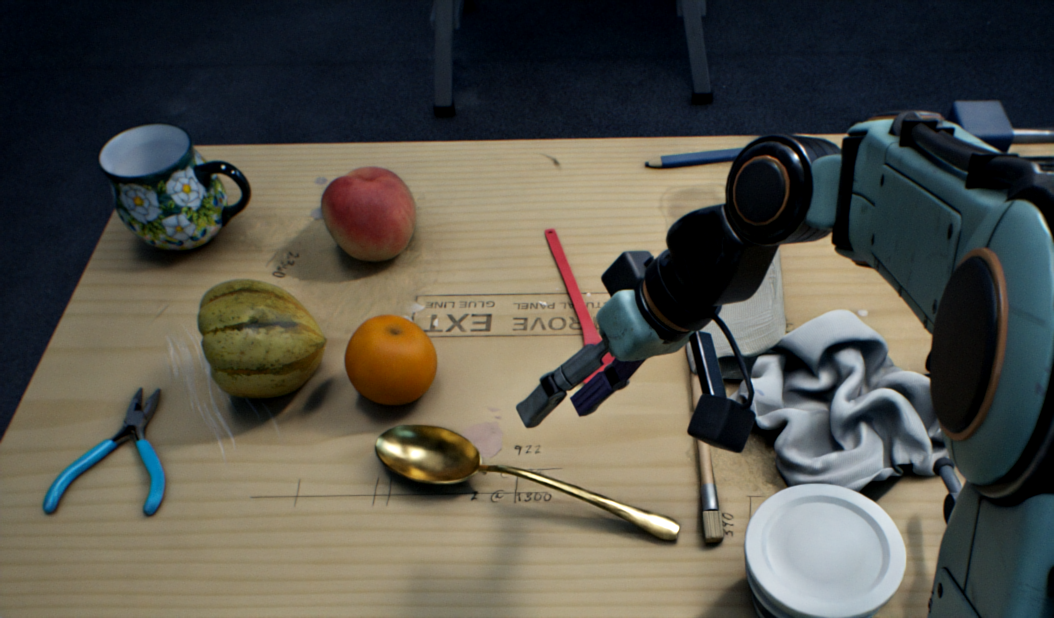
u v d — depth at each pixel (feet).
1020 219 0.548
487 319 2.396
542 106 7.183
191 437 2.192
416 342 2.098
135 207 2.369
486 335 2.363
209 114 7.228
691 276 1.415
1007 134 2.375
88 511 2.075
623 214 2.627
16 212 6.582
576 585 1.936
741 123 6.992
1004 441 0.559
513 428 2.185
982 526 0.654
